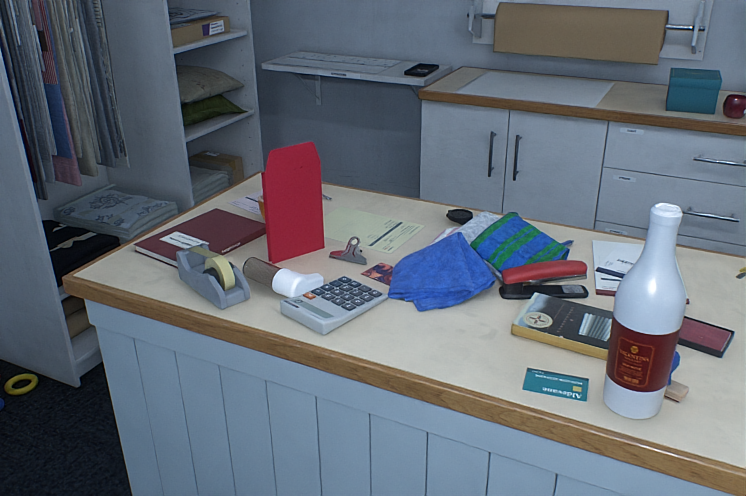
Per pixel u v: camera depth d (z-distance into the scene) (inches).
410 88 121.64
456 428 40.09
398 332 43.47
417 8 115.37
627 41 97.30
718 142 87.29
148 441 55.57
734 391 37.95
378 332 43.49
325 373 43.09
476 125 100.79
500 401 37.42
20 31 82.37
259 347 43.90
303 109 133.32
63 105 89.26
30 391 97.01
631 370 34.73
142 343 50.78
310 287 47.46
